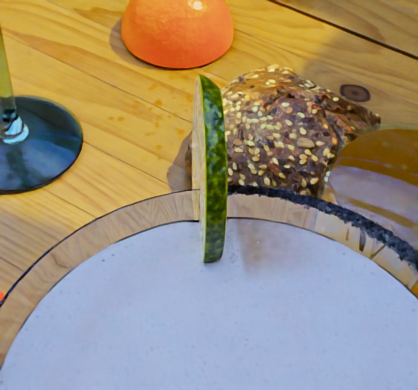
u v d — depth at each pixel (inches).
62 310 6.92
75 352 6.65
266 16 21.06
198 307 7.01
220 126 6.94
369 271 7.38
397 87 19.35
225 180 6.85
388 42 20.56
